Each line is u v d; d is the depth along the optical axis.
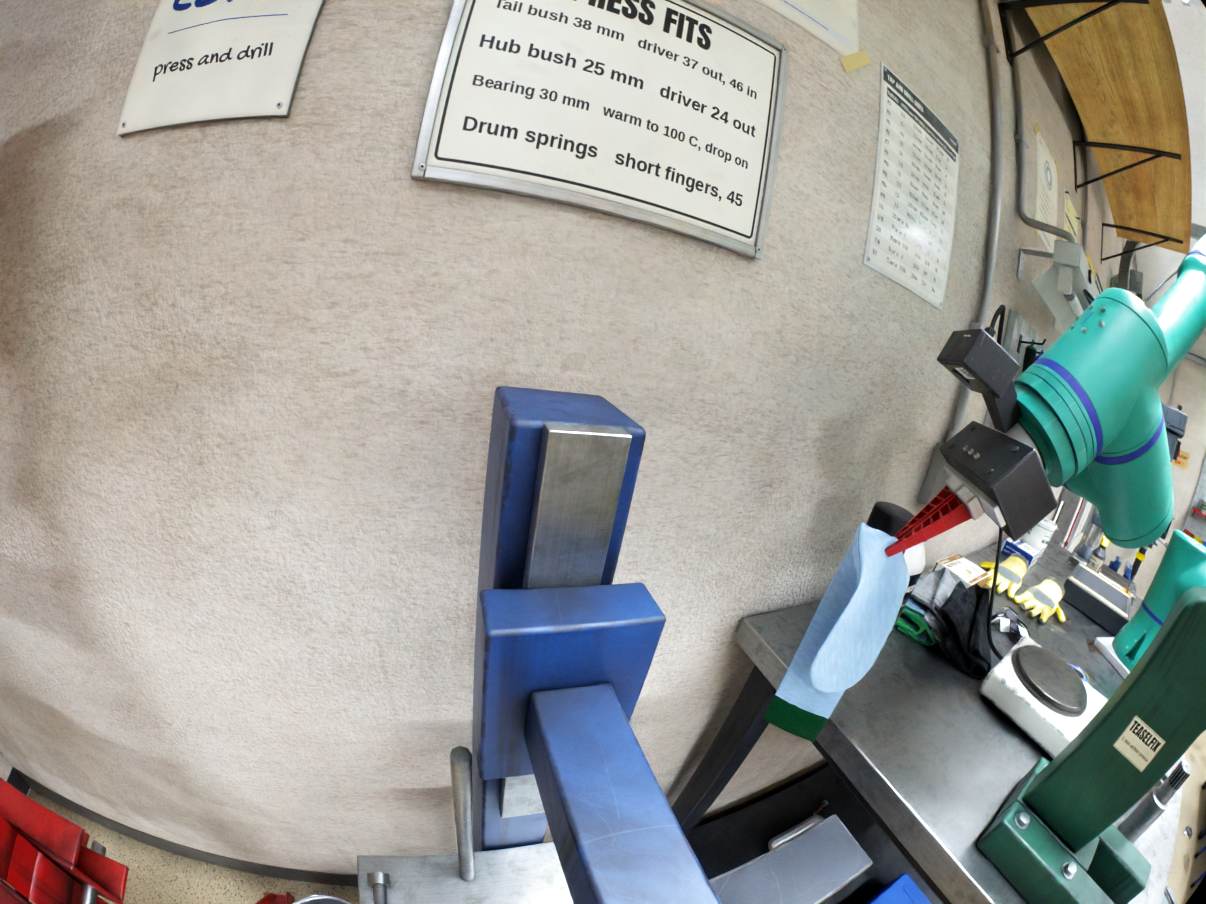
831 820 0.158
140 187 0.194
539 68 0.267
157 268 0.226
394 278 0.301
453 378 0.342
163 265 0.227
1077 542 2.101
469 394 0.350
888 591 0.320
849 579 0.348
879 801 0.290
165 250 0.224
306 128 0.236
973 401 0.621
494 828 0.317
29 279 0.159
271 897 0.449
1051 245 0.611
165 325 0.243
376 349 0.314
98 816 0.329
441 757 0.494
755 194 0.356
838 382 0.476
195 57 0.166
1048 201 0.563
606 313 0.363
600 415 0.225
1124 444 0.174
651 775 0.154
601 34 0.267
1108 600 0.513
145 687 0.321
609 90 0.288
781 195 0.372
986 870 0.157
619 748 0.167
